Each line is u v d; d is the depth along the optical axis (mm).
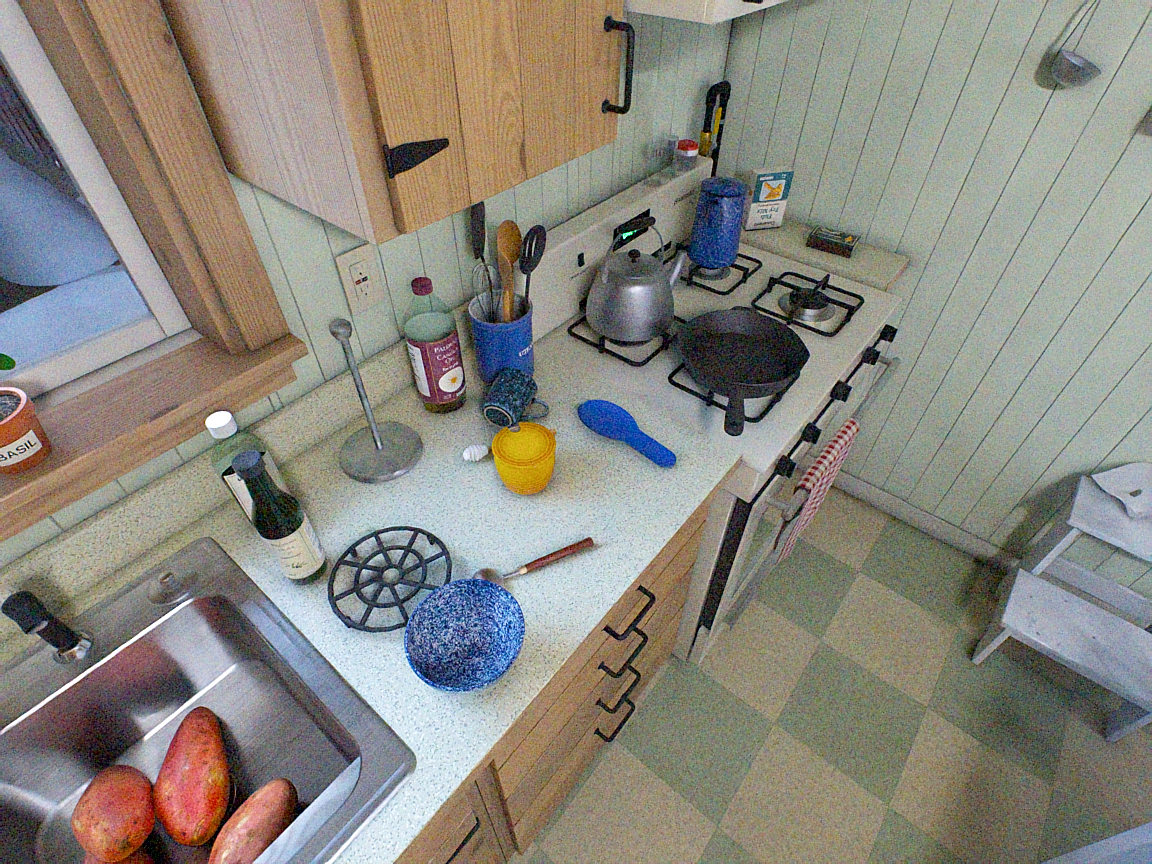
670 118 1567
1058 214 1373
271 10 547
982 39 1294
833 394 1331
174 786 790
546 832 1440
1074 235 1374
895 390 1865
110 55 648
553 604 877
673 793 1500
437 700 778
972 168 1429
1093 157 1282
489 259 1276
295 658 815
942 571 1962
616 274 1253
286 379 999
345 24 528
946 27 1320
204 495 973
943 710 1646
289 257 926
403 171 615
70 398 853
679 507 1006
